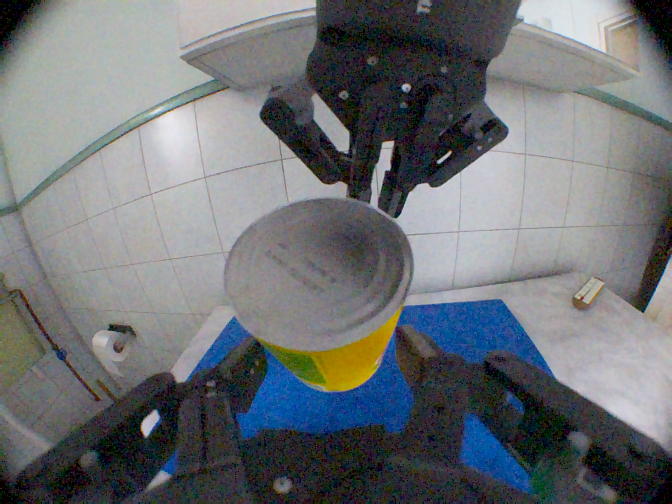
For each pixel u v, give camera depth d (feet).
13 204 1.212
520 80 0.799
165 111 0.998
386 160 1.139
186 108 1.019
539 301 1.074
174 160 1.155
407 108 0.281
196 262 1.452
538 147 0.996
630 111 0.693
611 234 1.156
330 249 0.297
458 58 0.201
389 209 0.496
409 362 0.287
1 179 1.013
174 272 1.500
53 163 1.097
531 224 1.213
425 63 0.216
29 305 1.364
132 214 1.312
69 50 0.691
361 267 0.275
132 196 1.253
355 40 0.194
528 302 1.094
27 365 1.042
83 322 1.964
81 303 1.804
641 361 0.465
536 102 0.876
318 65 0.226
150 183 1.215
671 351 0.399
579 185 1.046
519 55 0.554
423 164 0.356
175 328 1.757
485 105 0.274
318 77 0.241
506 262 1.342
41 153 1.041
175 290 1.571
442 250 1.335
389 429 0.639
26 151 1.008
